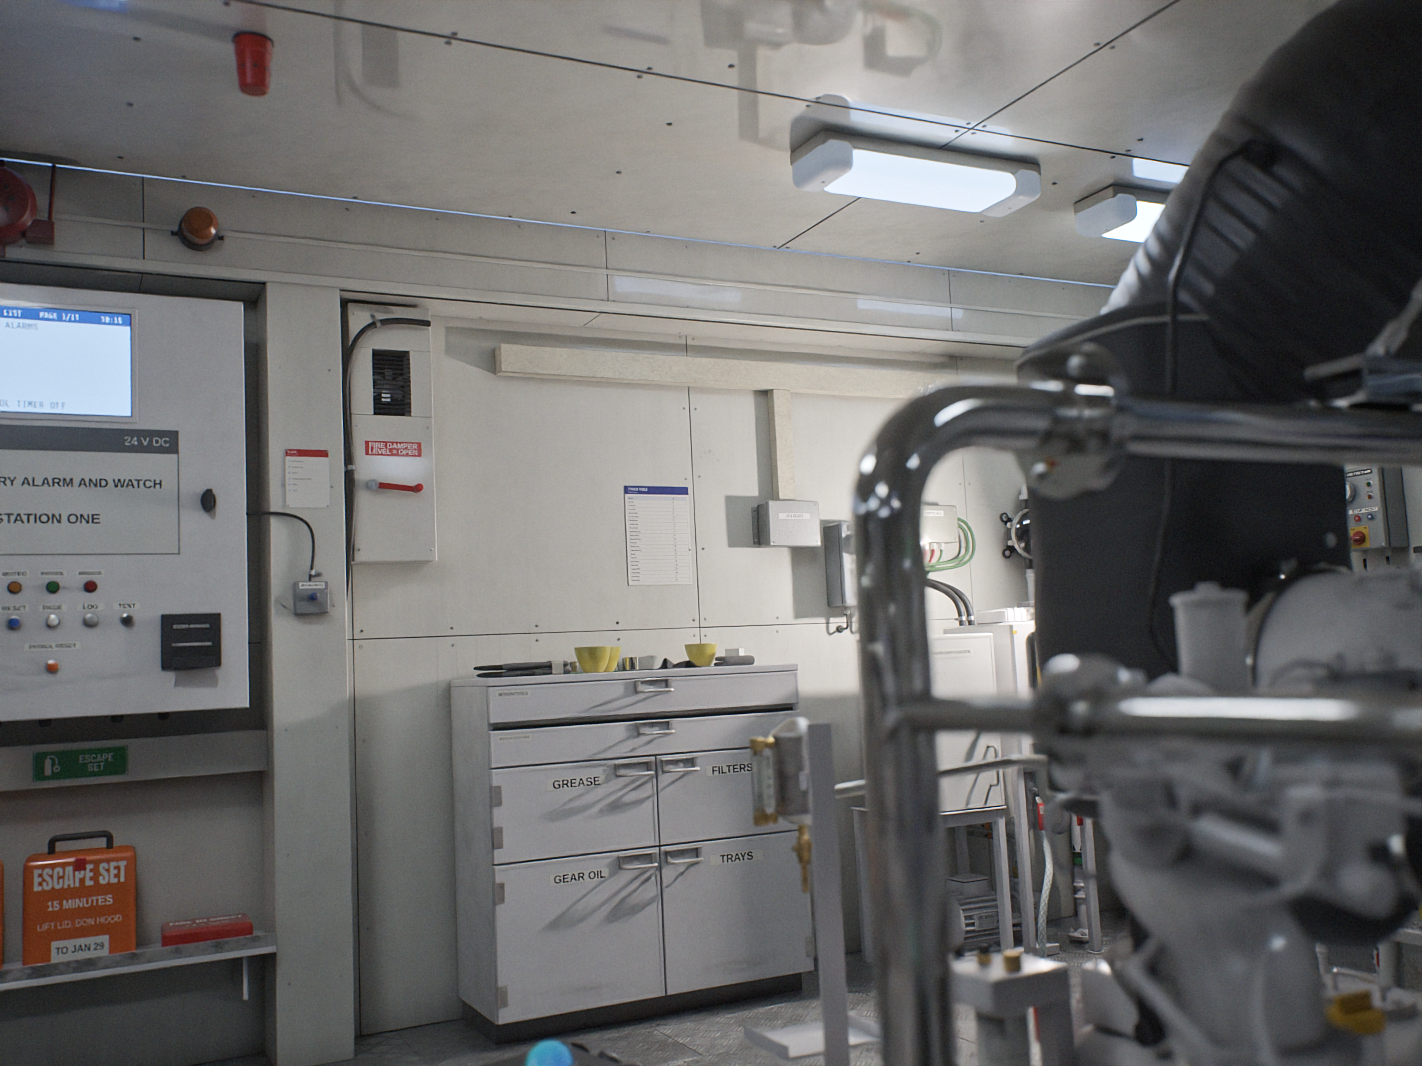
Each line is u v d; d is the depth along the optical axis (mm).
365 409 3555
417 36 2618
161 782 3327
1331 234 1954
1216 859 1331
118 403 3109
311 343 3408
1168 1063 1844
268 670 3341
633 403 4029
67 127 2968
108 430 3100
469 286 3607
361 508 3521
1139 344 2093
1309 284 1990
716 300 3952
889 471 1393
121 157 3140
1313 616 1856
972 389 1456
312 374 3401
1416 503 4198
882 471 1396
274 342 3367
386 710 3595
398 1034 3474
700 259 3943
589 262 3777
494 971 3300
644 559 3987
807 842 2374
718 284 3956
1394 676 1553
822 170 3187
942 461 1439
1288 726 937
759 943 3616
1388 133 1895
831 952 2293
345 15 2525
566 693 3444
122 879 3091
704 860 3569
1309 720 921
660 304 3866
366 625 3595
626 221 3752
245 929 3192
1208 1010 1213
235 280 3364
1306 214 1968
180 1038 3285
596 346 3994
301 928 3243
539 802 3380
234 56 2668
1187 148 3412
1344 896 1125
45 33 2546
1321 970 3171
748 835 3657
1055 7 2627
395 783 3585
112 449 3099
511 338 3874
